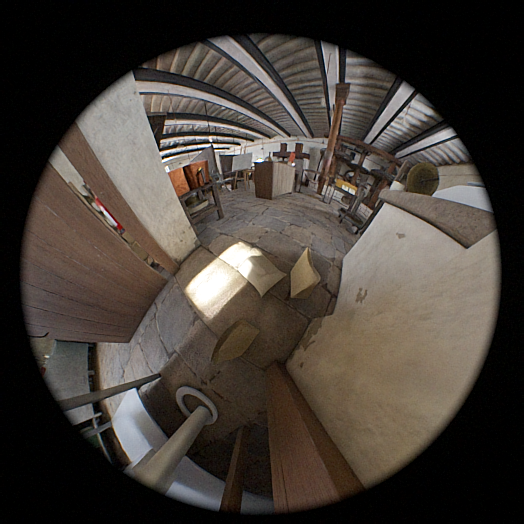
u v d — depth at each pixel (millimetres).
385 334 55
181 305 553
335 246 867
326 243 881
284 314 545
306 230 982
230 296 607
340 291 565
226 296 606
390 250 158
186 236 673
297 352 369
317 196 2226
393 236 135
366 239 385
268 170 1012
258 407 198
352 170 1589
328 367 140
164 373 222
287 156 2791
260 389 285
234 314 548
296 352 377
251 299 597
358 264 439
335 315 301
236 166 1589
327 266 722
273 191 1401
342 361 116
